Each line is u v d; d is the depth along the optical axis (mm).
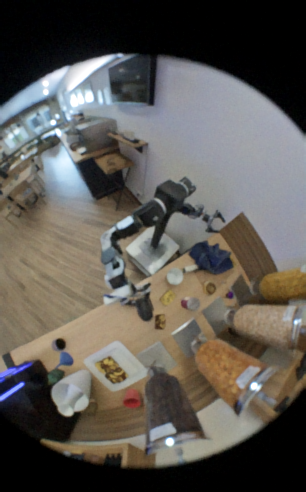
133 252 1160
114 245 433
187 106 271
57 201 1970
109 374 460
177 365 507
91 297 1487
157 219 438
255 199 373
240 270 659
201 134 372
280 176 192
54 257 1636
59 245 1691
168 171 830
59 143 3229
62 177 2220
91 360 497
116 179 1707
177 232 1328
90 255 1644
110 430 212
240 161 319
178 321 584
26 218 1892
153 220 437
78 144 1214
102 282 1543
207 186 612
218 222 710
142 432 185
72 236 1731
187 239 1216
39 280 1530
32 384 278
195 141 438
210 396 263
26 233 1779
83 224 1789
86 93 544
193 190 485
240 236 572
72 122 836
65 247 1680
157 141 662
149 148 795
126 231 470
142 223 471
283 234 304
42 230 1781
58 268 1588
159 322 569
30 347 497
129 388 461
